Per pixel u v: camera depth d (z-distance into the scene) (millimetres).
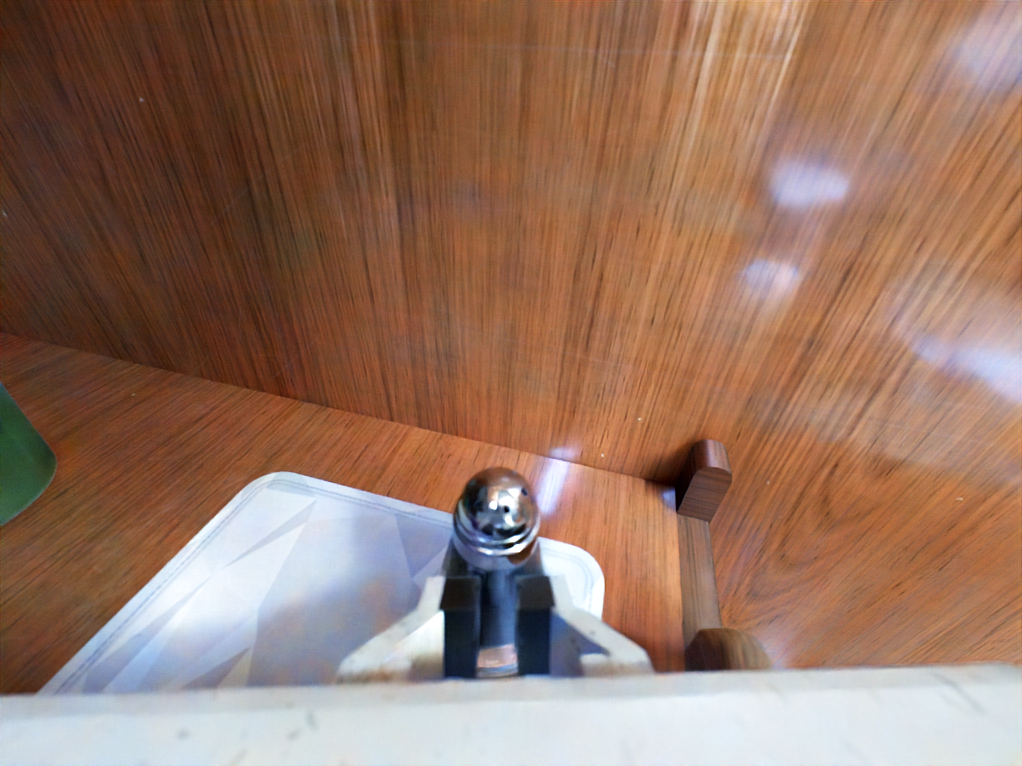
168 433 253
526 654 103
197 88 183
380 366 250
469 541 127
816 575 258
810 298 170
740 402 204
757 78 136
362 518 211
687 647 170
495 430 256
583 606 182
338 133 179
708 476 208
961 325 162
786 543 249
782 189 152
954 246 149
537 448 256
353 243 207
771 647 313
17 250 271
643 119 150
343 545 198
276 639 165
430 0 146
